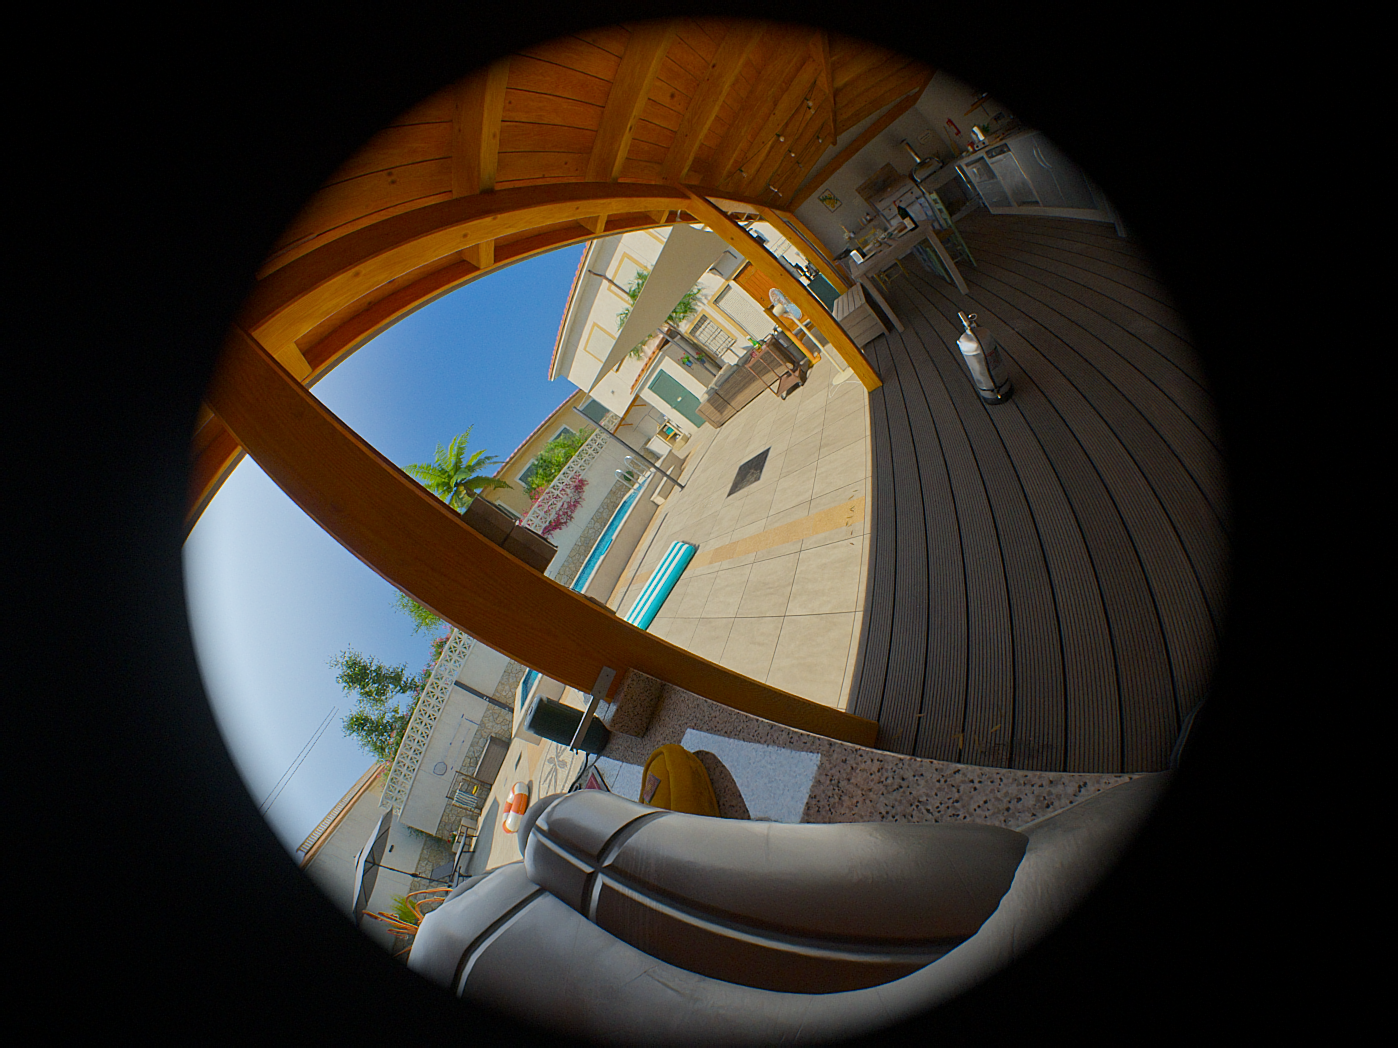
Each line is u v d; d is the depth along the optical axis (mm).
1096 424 569
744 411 5237
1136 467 409
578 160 683
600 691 405
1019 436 887
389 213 303
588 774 443
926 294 2152
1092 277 569
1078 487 600
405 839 3935
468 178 384
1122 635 344
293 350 260
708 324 6804
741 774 236
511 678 6739
